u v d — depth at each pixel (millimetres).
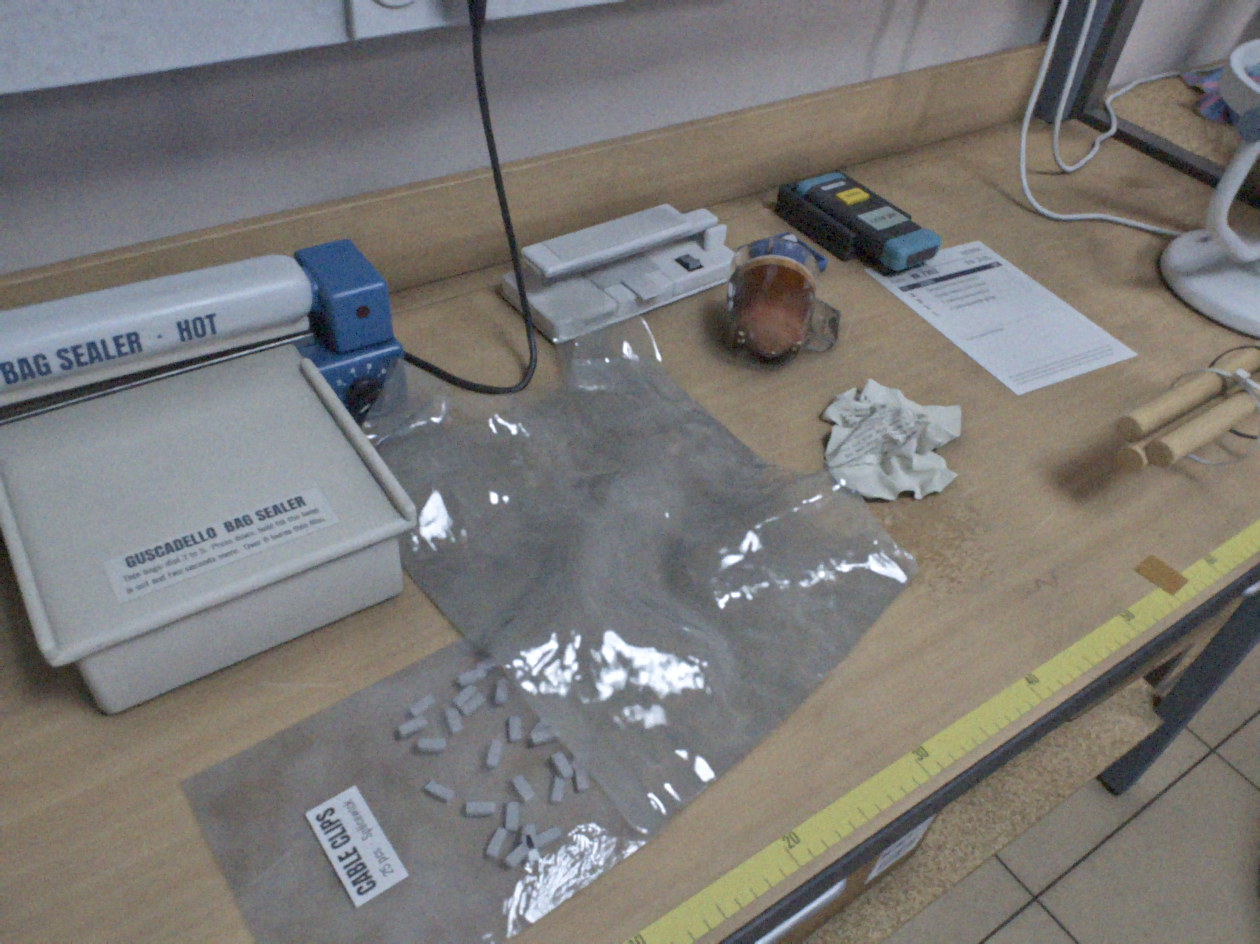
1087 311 925
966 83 1129
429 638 599
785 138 1017
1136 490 749
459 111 826
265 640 572
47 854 488
